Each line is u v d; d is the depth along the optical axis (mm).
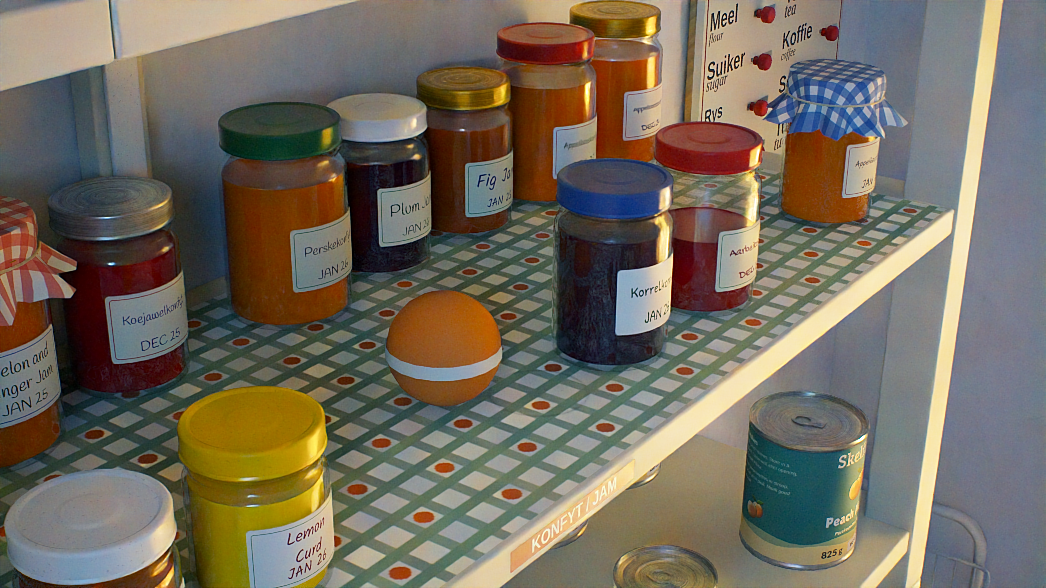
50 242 876
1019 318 1841
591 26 1168
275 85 1000
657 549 1039
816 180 1081
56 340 898
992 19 1093
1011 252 1819
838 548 1203
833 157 1071
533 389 846
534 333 918
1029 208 1786
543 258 1034
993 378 1889
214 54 947
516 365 876
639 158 1213
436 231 1080
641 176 854
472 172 1042
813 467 1163
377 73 1085
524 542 708
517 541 703
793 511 1183
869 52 1845
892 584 1287
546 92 1094
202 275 988
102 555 541
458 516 719
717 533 1254
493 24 1188
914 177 1149
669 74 1448
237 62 966
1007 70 1747
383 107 980
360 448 781
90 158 868
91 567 541
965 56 1093
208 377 856
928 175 1142
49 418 766
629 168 867
